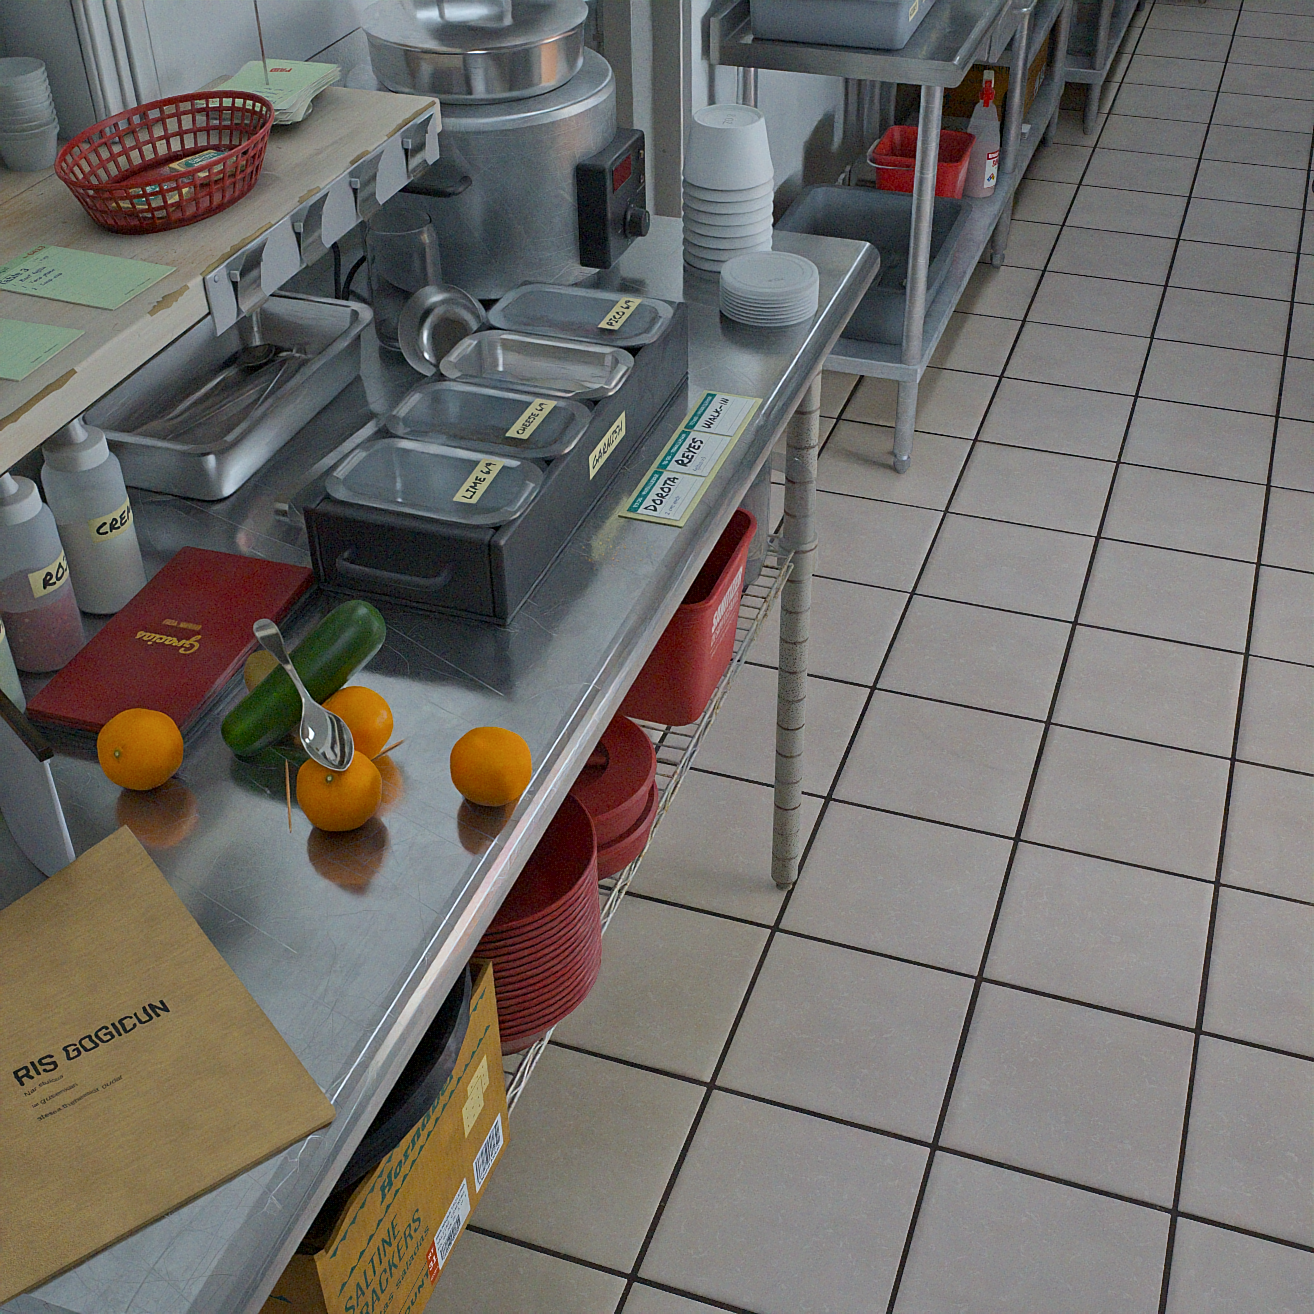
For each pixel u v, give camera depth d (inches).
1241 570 129.64
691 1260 82.64
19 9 60.42
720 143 73.63
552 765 49.74
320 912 44.85
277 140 62.64
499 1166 87.17
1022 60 161.22
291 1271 44.96
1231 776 110.68
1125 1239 83.21
